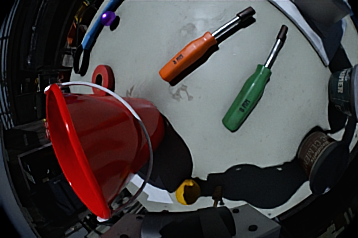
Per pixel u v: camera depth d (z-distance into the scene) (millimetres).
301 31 100
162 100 219
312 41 90
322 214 523
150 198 297
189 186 192
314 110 119
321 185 69
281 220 888
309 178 90
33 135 1913
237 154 186
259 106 160
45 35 670
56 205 1434
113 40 241
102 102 121
